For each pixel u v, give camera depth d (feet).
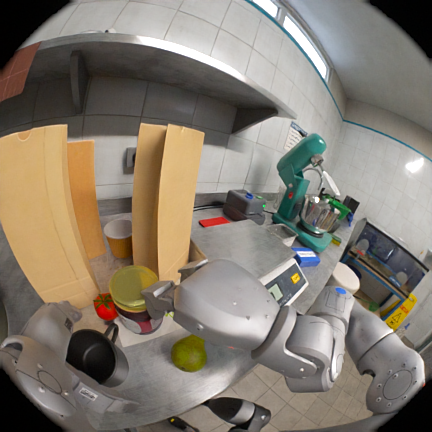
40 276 0.425
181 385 0.492
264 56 1.633
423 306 1.701
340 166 5.324
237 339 0.300
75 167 0.756
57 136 0.347
